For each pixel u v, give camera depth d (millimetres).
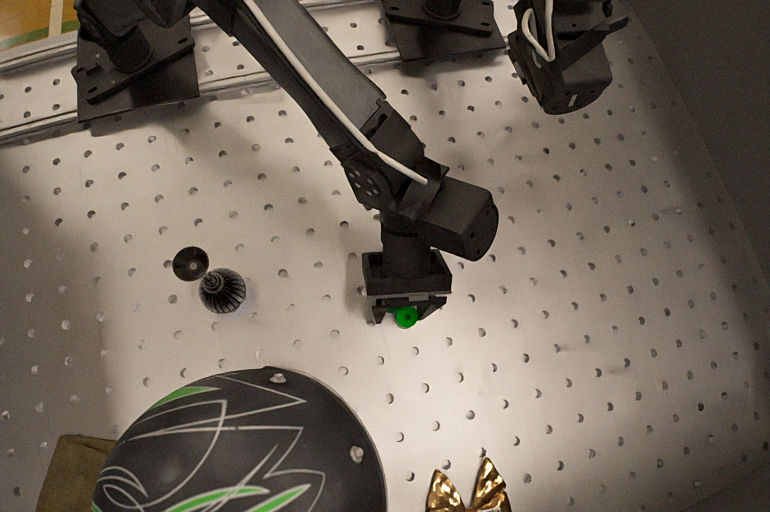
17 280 570
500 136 720
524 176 704
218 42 710
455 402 596
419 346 611
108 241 601
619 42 825
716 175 754
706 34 704
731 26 653
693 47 738
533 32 418
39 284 572
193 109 671
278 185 652
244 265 614
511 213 683
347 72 375
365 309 616
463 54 758
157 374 561
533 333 635
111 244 600
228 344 583
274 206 643
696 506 580
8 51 668
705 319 673
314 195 654
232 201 637
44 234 592
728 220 731
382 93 391
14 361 541
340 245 638
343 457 353
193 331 582
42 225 595
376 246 644
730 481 606
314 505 320
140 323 576
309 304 609
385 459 566
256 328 593
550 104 437
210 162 650
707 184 746
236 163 654
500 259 660
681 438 616
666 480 597
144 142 647
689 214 723
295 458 330
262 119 679
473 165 699
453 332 622
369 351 601
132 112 658
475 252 438
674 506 587
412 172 386
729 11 647
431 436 580
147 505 304
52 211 602
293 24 349
